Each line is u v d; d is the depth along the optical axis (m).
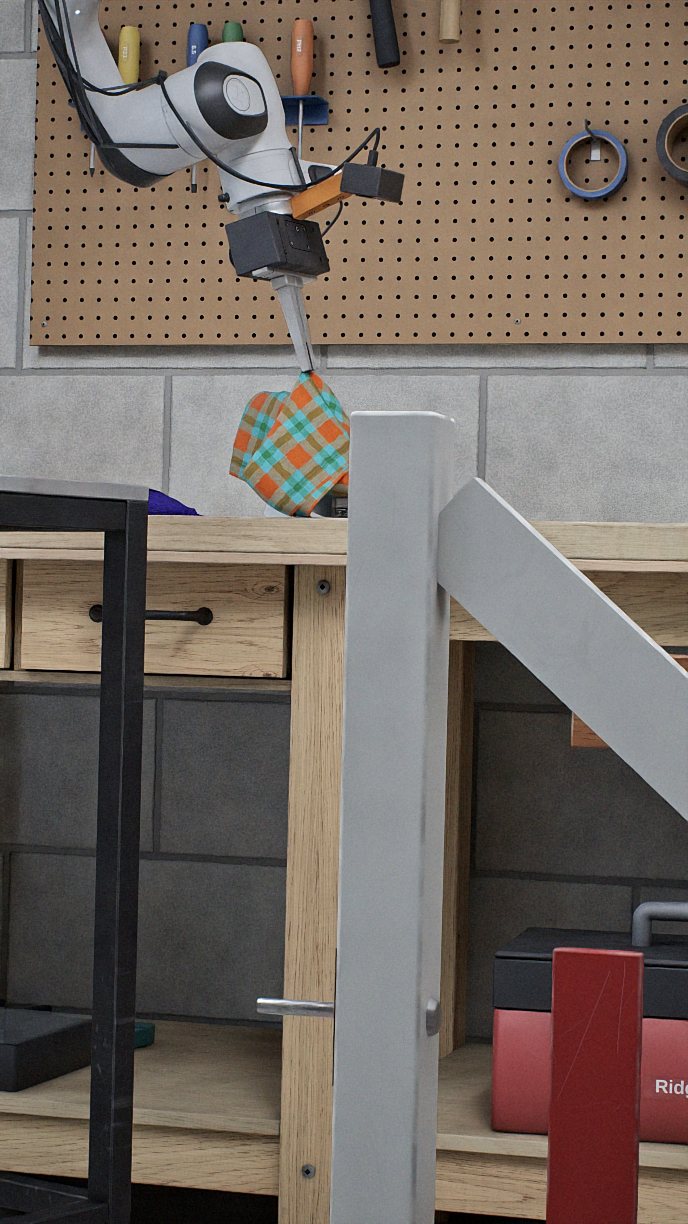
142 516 2.590
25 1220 2.491
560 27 3.436
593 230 3.422
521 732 3.468
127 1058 2.588
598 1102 1.247
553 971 1.254
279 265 2.824
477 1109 2.986
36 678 2.990
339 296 3.517
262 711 3.568
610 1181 1.245
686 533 2.704
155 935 3.609
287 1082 2.887
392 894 1.272
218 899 3.584
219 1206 3.451
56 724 3.652
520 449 3.472
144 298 3.595
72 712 3.646
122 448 3.628
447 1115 2.946
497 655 3.478
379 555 1.275
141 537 2.590
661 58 3.399
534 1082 2.846
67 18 2.628
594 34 3.424
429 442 1.269
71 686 3.646
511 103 3.454
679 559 2.707
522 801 3.467
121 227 3.605
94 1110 2.586
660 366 3.421
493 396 3.483
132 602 2.581
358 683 1.277
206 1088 3.073
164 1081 3.111
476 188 3.466
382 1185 1.272
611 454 3.438
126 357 3.628
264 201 2.851
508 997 2.853
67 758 3.647
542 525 2.746
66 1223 2.524
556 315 3.435
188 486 3.601
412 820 1.269
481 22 3.466
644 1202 2.793
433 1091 1.298
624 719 1.253
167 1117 2.931
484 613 1.272
